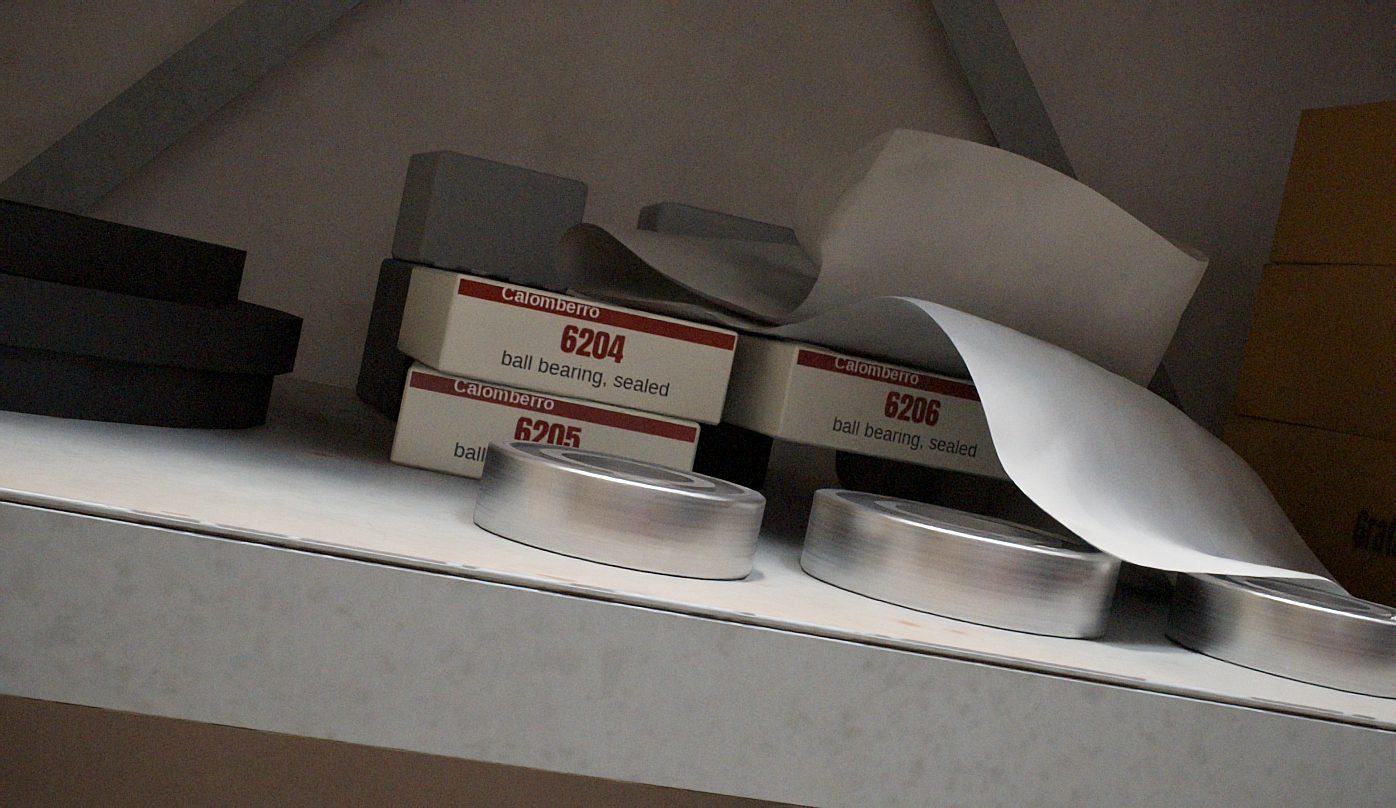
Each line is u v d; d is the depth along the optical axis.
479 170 0.514
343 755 0.639
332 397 0.551
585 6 0.637
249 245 0.616
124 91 0.584
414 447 0.398
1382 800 0.321
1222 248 0.707
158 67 0.586
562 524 0.309
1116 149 0.692
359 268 0.626
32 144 0.596
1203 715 0.311
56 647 0.263
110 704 0.266
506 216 0.519
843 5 0.660
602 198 0.645
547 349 0.399
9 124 0.594
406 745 0.277
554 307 0.399
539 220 0.522
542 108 0.637
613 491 0.307
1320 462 0.556
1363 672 0.346
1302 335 0.581
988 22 0.653
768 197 0.660
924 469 0.556
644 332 0.406
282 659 0.271
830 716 0.294
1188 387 0.708
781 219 0.662
